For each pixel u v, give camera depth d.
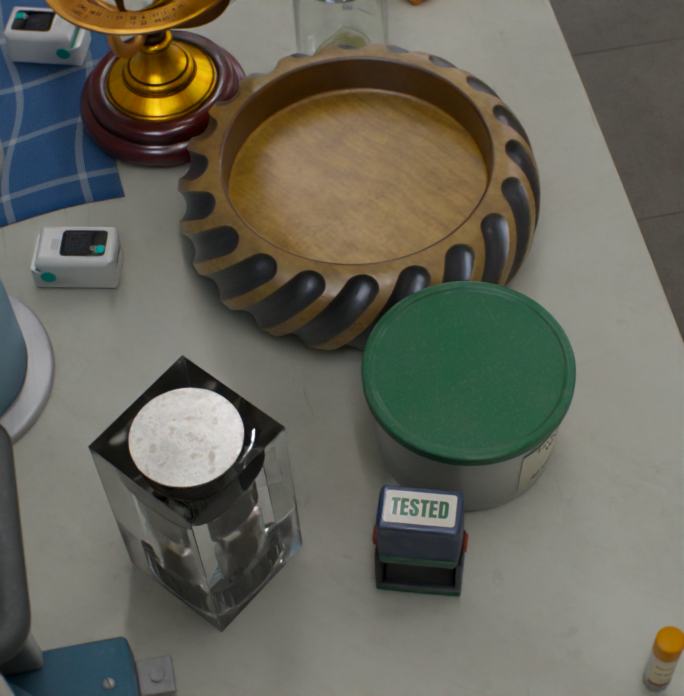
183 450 0.856
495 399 0.942
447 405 0.941
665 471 1.003
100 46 1.229
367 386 0.949
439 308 0.979
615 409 1.030
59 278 1.092
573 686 0.928
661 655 0.874
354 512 0.999
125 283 1.105
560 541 0.980
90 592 0.977
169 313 1.089
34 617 0.970
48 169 1.163
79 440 1.037
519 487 0.982
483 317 0.974
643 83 2.369
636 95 2.357
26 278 1.111
